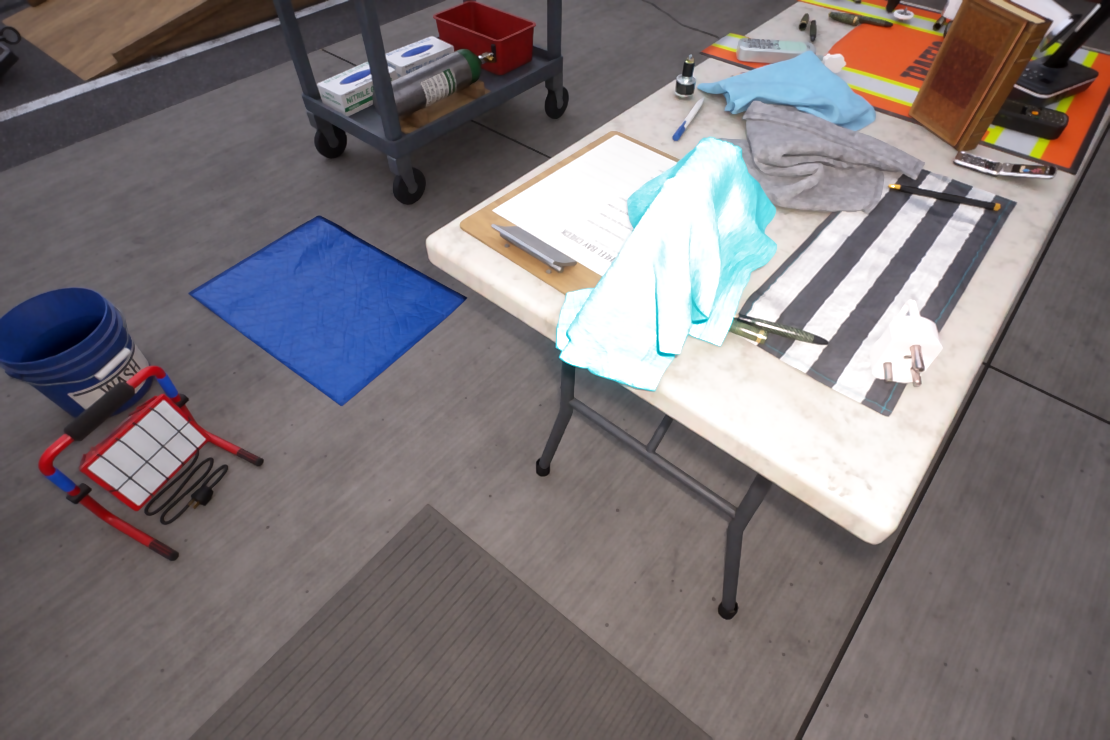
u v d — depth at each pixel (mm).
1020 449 1402
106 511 1253
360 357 1575
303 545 1246
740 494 1325
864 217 758
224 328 1643
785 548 1245
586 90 2535
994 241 731
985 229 743
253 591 1185
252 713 1045
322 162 2175
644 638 1131
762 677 1089
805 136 825
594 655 1105
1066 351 1598
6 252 1846
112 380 1392
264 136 2289
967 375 597
